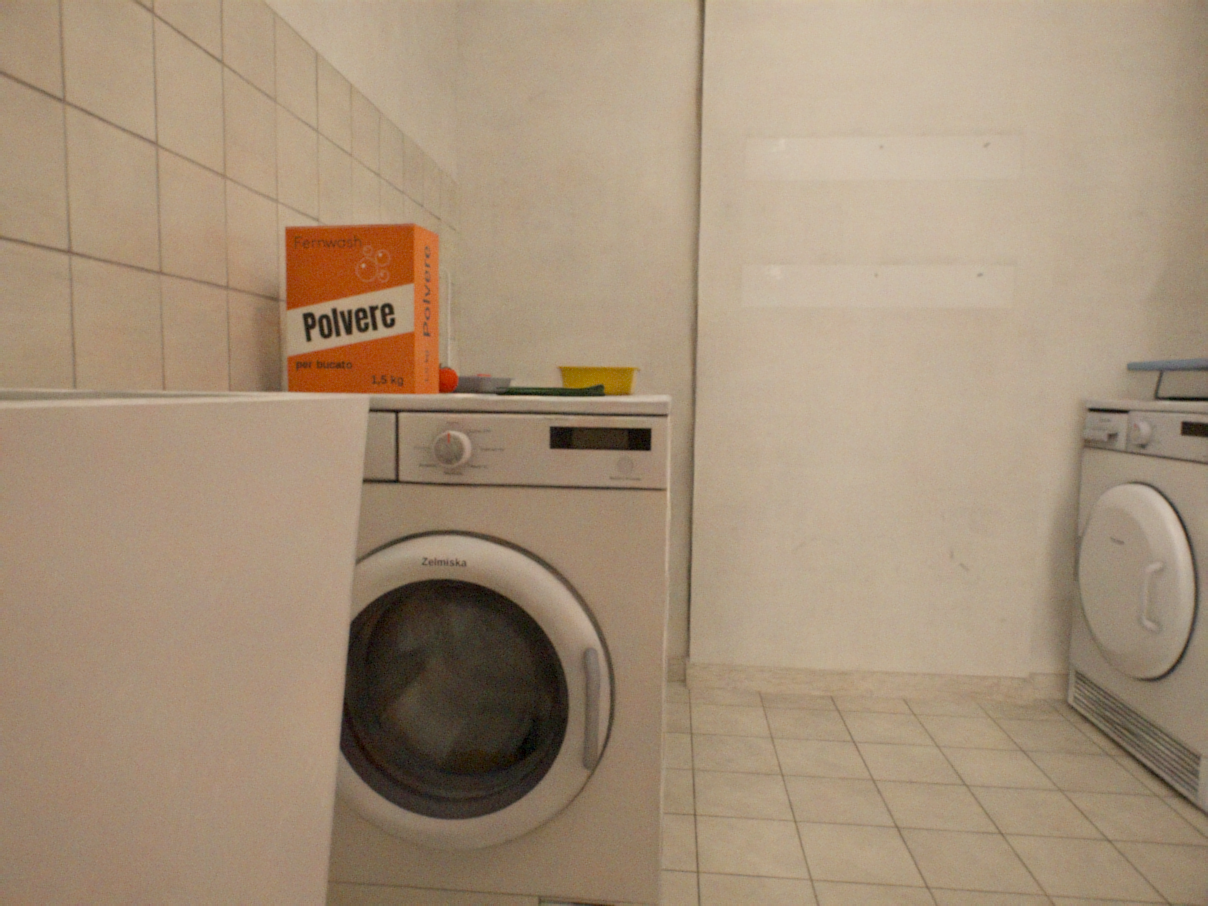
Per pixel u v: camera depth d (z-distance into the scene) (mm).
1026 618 2295
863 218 2248
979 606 2304
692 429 2386
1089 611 2070
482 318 2415
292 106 1348
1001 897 1423
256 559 266
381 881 1217
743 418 2321
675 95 2315
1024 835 1624
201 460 229
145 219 982
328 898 1230
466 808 1166
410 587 1144
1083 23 2204
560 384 2410
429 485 1164
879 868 1504
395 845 1211
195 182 1082
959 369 2257
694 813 1689
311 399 295
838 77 2224
